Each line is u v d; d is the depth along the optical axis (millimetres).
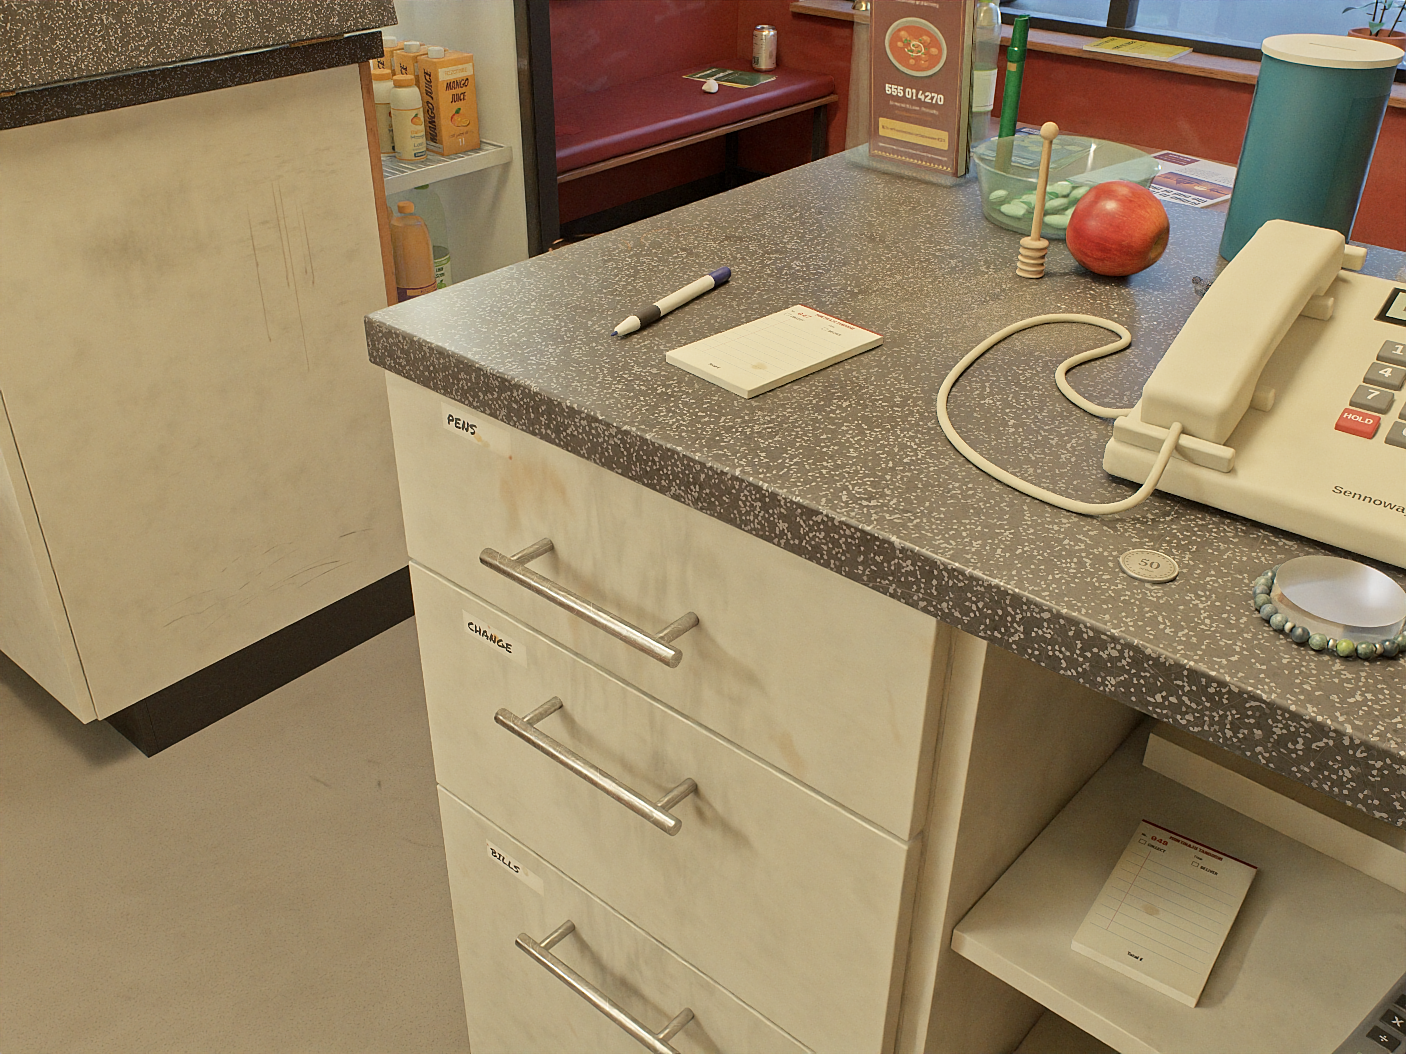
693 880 909
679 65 3708
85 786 1819
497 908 1137
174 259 1631
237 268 1702
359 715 1955
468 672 1007
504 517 889
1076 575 619
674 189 3878
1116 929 783
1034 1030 1038
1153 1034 730
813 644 731
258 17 1570
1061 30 3298
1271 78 918
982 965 789
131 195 1561
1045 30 3318
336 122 1736
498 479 876
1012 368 821
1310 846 853
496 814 1069
